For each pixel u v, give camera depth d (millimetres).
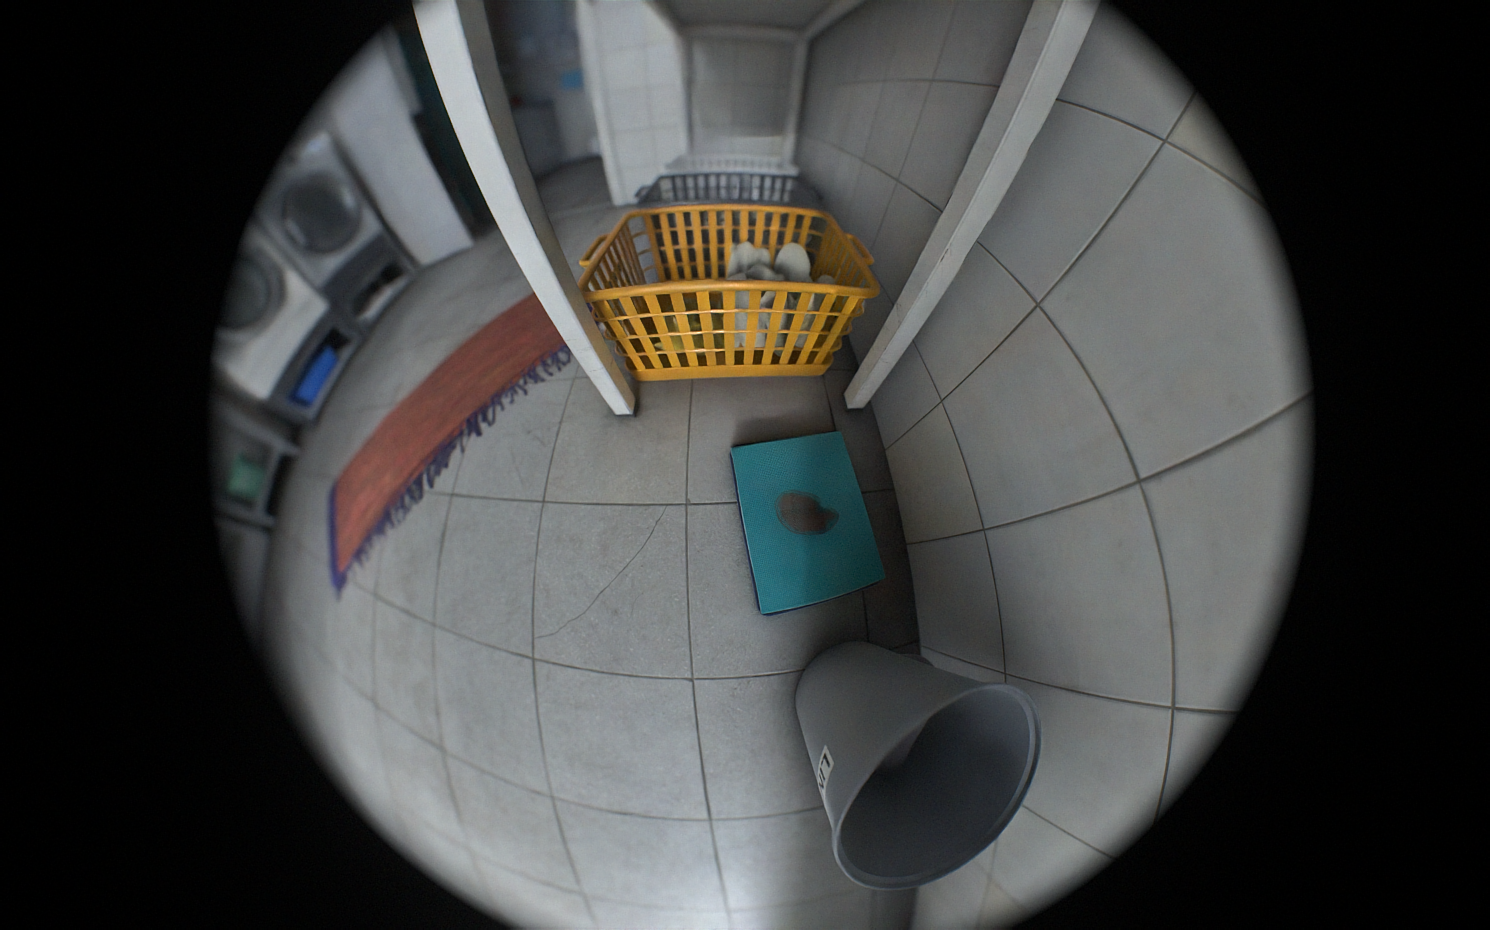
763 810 212
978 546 282
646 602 379
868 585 402
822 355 540
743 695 322
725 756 265
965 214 194
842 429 558
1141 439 98
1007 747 116
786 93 701
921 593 389
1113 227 85
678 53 461
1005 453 250
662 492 468
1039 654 156
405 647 214
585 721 263
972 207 185
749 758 266
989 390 271
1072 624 132
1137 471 100
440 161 515
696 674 333
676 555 421
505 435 482
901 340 382
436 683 207
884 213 430
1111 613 98
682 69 525
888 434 525
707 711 304
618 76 530
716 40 464
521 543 389
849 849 75
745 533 428
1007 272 214
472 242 983
